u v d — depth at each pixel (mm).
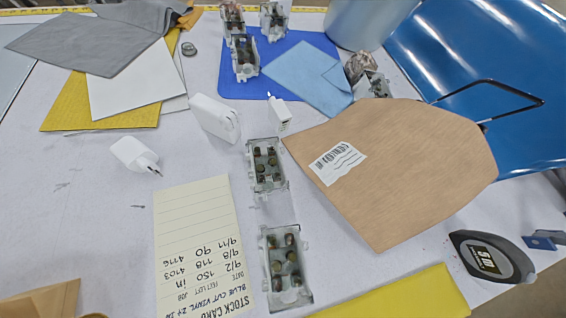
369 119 252
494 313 965
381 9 334
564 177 317
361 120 263
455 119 195
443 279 233
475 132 186
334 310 204
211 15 441
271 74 364
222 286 202
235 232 229
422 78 435
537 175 345
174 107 298
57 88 291
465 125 188
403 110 229
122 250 206
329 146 259
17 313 142
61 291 167
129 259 203
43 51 317
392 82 413
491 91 371
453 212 201
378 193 200
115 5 399
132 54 326
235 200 248
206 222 230
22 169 229
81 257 197
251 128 305
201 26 415
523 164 326
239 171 268
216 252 216
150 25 365
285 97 342
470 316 945
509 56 350
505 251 202
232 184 258
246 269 213
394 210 202
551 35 310
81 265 194
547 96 312
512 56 346
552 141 307
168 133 281
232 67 360
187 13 402
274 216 246
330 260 230
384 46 474
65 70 310
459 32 415
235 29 385
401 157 196
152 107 288
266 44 409
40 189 221
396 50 478
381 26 366
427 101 395
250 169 267
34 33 333
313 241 238
